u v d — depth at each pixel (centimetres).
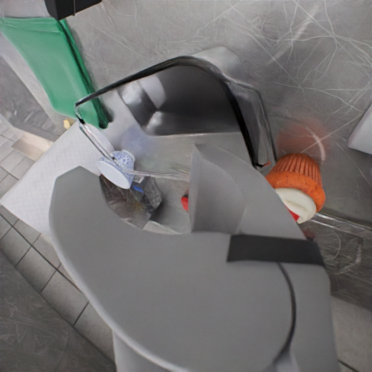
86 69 27.9
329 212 27.1
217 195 11.1
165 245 6.4
